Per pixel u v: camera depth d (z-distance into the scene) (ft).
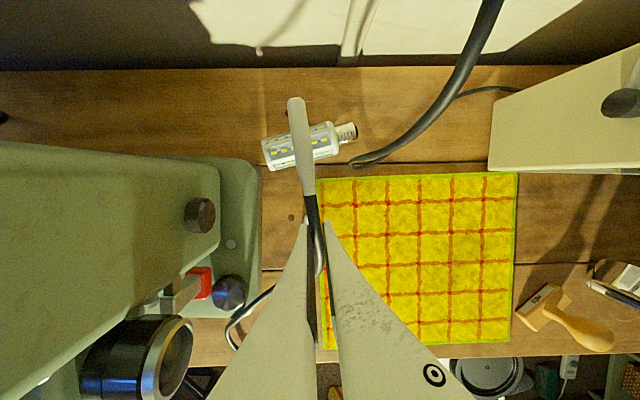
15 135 0.872
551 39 0.795
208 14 0.642
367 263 0.938
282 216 0.924
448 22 0.695
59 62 0.889
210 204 0.560
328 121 0.802
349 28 0.659
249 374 0.197
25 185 0.229
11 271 0.220
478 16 0.185
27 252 0.232
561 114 0.627
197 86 0.864
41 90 0.856
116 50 0.813
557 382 3.502
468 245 0.935
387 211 0.916
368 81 0.873
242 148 0.892
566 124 0.614
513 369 2.204
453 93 0.229
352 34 0.687
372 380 0.179
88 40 0.752
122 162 0.357
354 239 0.926
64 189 0.265
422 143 0.902
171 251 0.476
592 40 0.806
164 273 0.455
